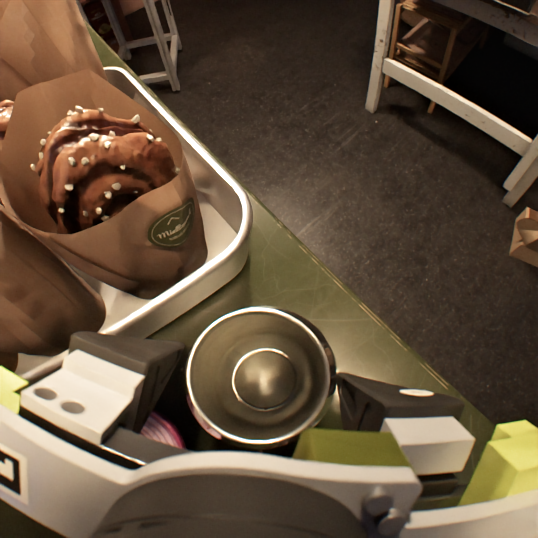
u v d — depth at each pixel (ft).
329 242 3.515
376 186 3.866
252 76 6.030
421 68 4.358
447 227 3.162
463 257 2.836
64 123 0.496
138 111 0.632
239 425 0.453
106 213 0.530
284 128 4.966
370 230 3.471
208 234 0.872
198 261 0.767
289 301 0.695
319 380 0.477
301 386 0.536
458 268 2.774
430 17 3.796
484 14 2.509
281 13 7.480
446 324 2.403
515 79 4.371
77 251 0.488
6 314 0.464
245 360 0.598
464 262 2.792
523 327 1.991
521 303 2.177
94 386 0.226
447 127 4.167
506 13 2.284
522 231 2.398
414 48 4.413
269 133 4.963
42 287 0.525
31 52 0.776
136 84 1.086
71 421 0.170
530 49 4.540
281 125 5.024
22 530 0.312
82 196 0.486
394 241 3.278
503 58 4.800
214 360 0.560
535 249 2.281
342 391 0.312
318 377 0.494
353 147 4.400
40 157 0.508
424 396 0.206
